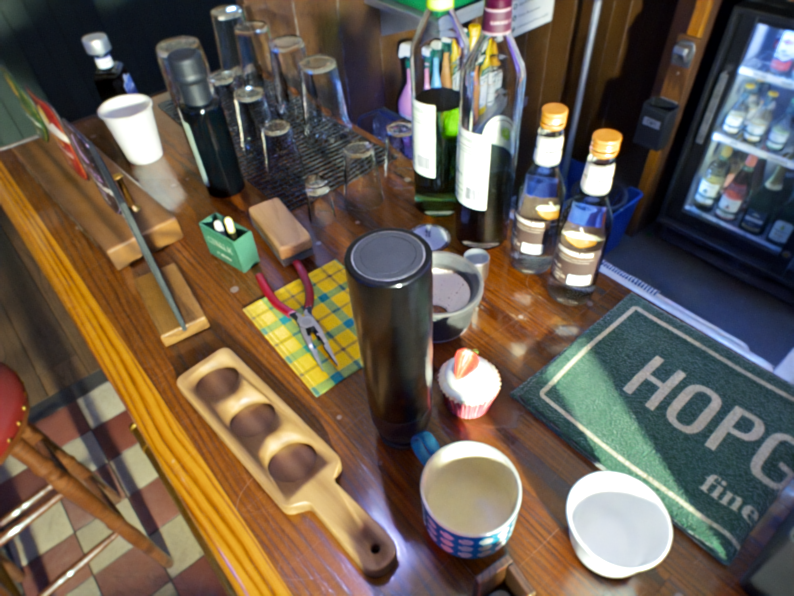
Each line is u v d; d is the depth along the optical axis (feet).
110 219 2.828
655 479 1.864
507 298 2.505
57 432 6.105
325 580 1.730
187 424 2.137
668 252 7.574
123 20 9.520
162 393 2.241
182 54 2.655
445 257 2.428
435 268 2.448
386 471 1.965
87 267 2.786
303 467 1.966
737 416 2.013
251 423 2.099
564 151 7.993
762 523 1.788
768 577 1.545
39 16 8.770
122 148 3.350
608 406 2.065
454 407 2.063
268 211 2.835
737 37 5.751
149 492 5.577
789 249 6.278
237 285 2.646
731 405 2.045
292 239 2.674
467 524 1.800
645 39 7.801
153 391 2.250
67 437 6.056
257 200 3.104
